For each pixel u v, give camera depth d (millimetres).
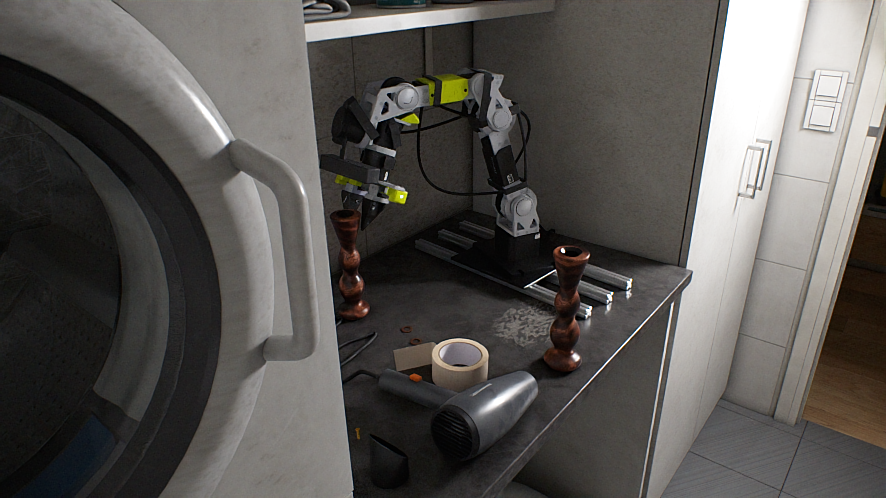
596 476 1709
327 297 548
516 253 1305
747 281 2063
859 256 3244
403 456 779
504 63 1491
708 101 1227
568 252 964
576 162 1460
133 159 352
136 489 409
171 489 416
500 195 1279
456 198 1651
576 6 1330
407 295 1260
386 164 1100
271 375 519
